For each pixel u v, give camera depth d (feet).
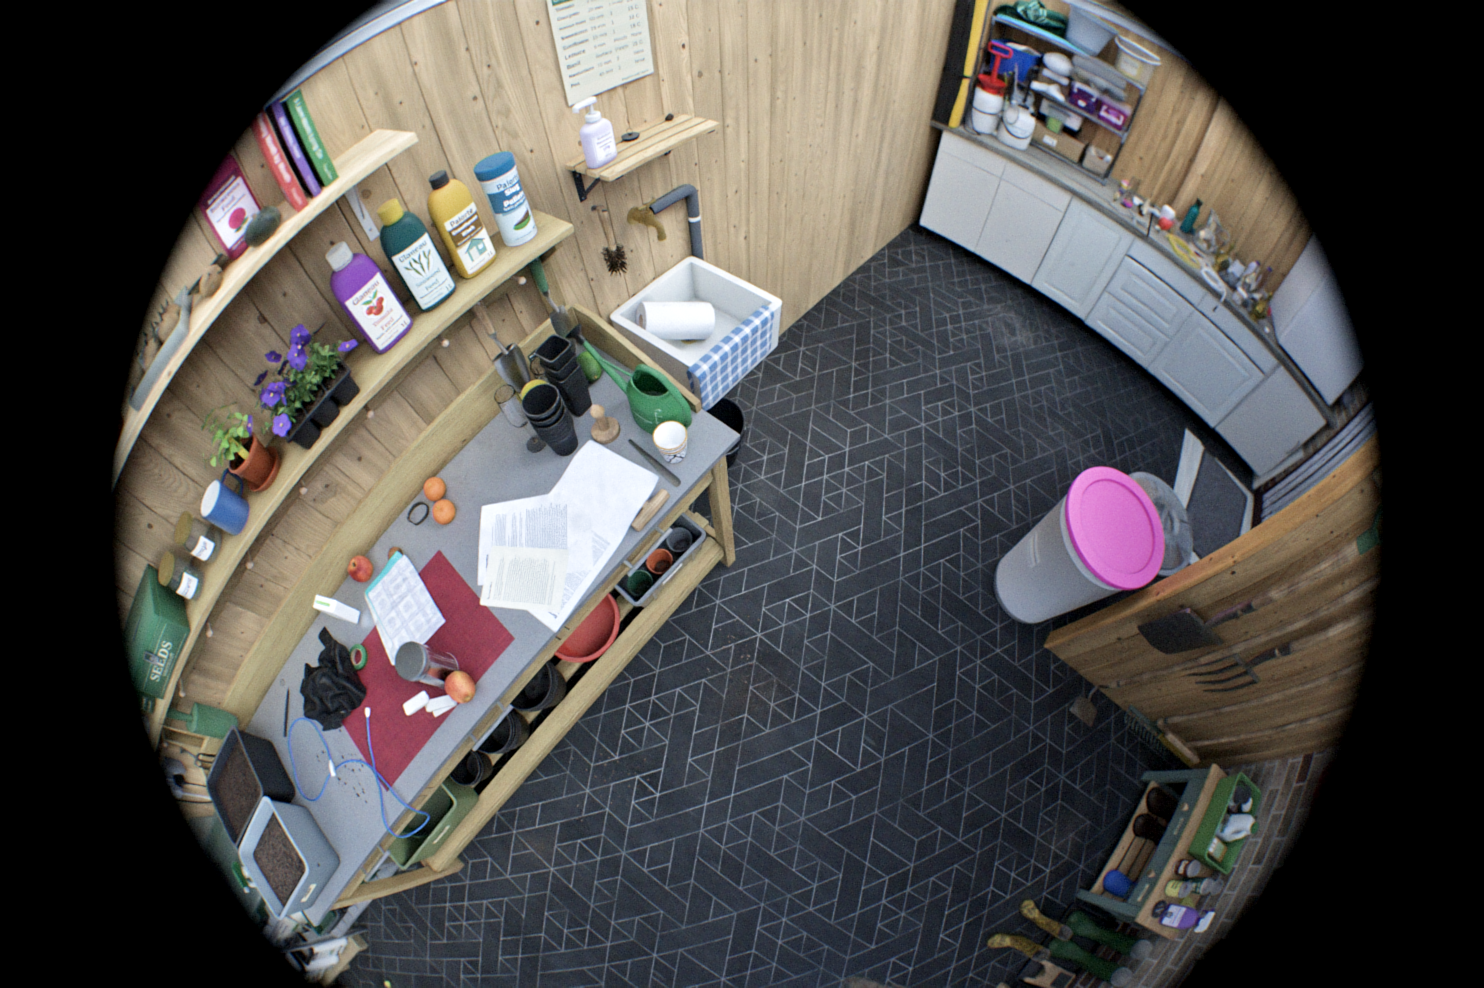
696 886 5.189
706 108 3.854
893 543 6.984
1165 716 5.138
